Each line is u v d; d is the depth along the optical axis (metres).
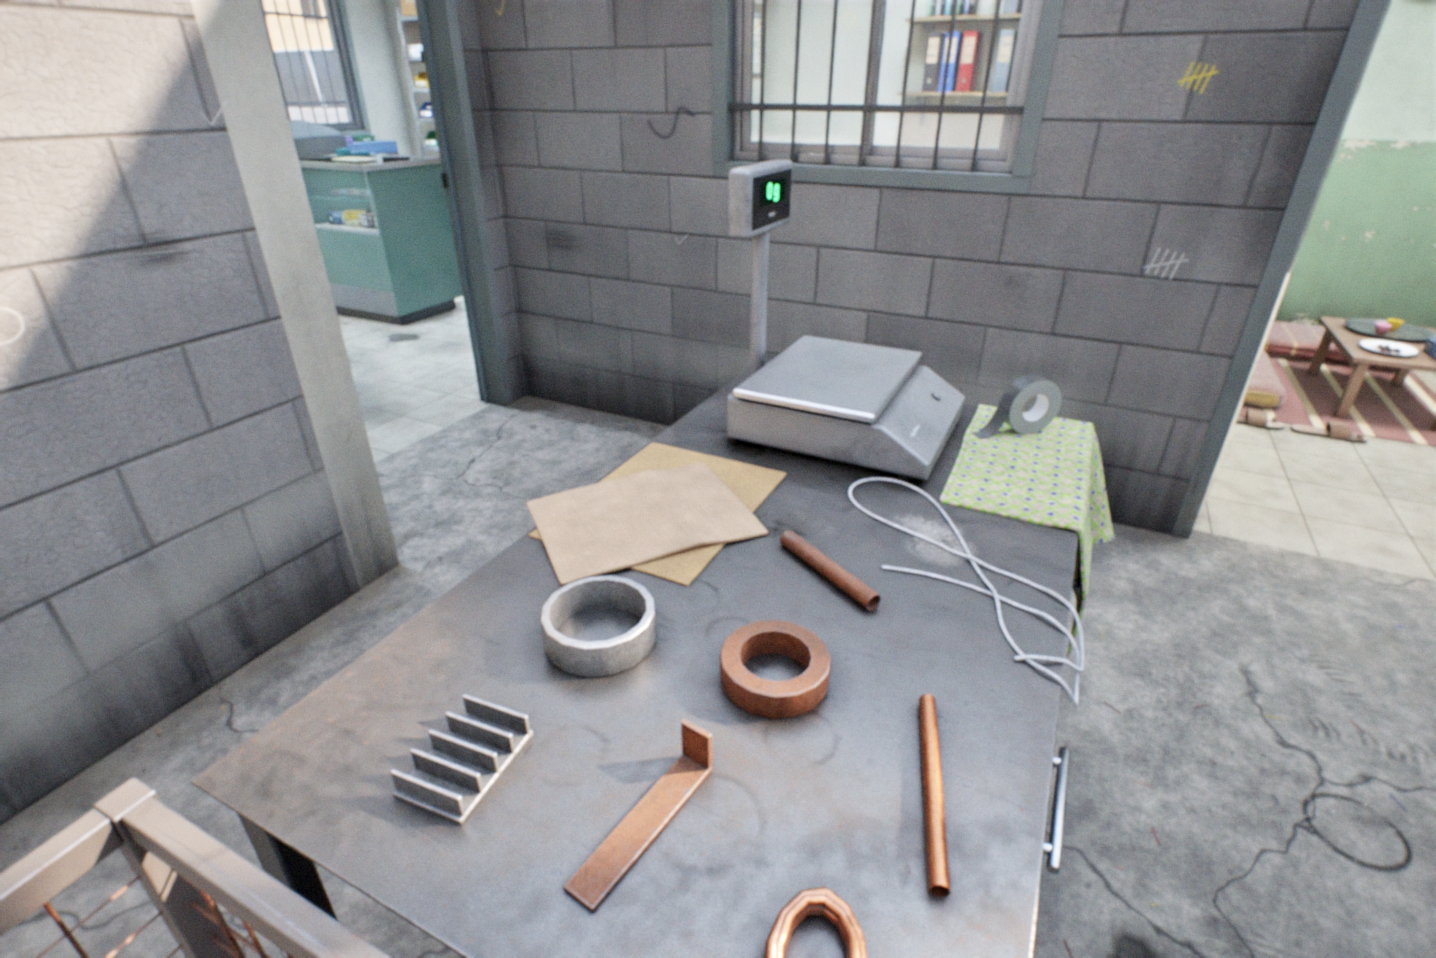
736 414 1.166
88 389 1.461
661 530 0.947
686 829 0.579
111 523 1.549
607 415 3.346
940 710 0.689
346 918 1.321
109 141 1.406
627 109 2.695
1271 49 1.841
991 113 2.187
